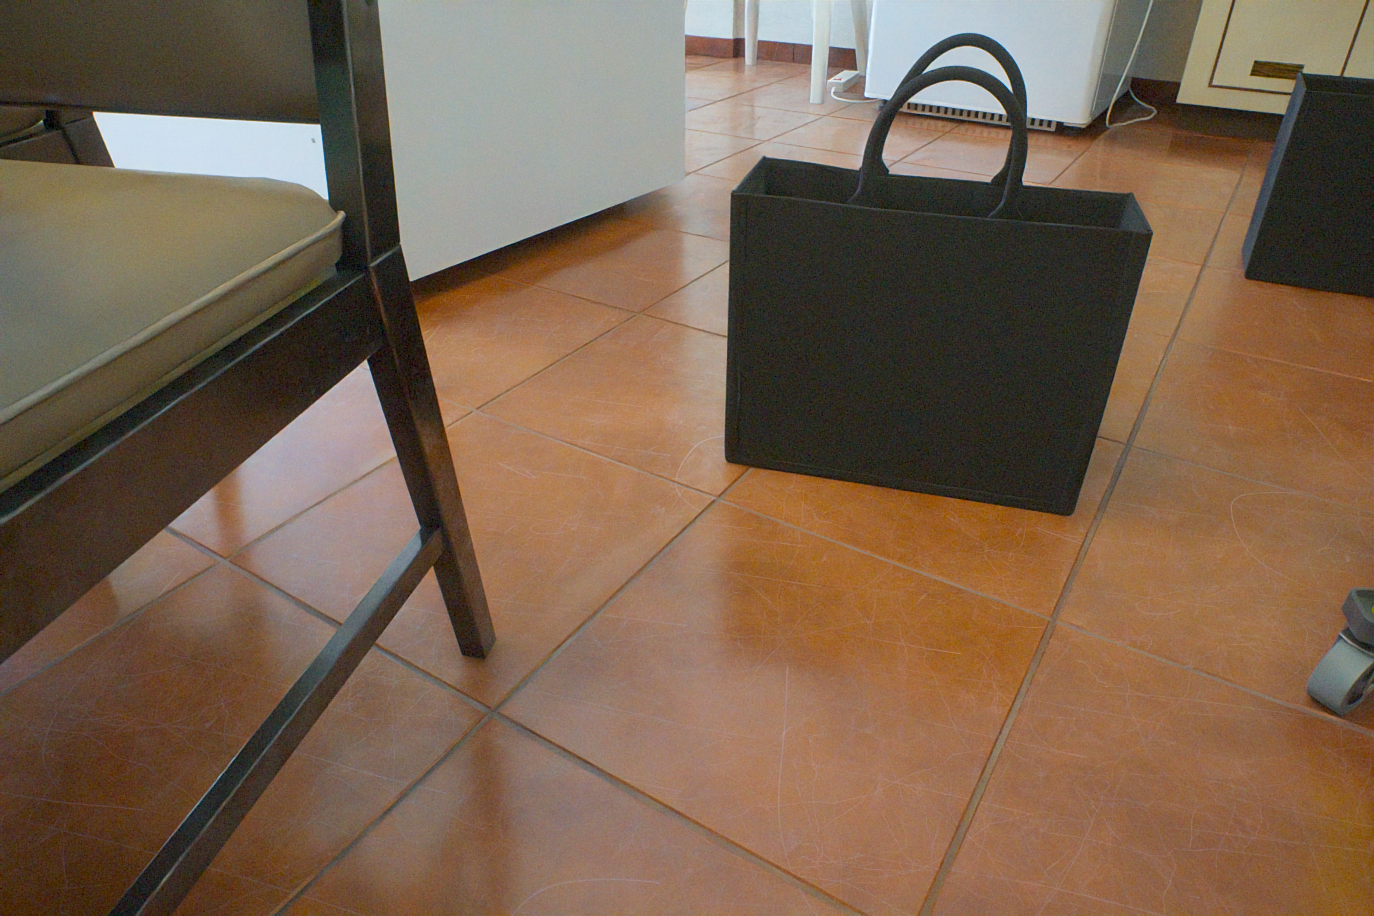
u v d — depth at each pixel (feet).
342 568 3.112
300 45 1.823
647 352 4.538
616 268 5.510
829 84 10.113
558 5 5.139
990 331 3.106
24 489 1.214
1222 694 2.636
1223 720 2.553
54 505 1.227
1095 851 2.204
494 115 5.026
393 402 2.125
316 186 4.654
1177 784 2.370
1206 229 6.188
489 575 3.086
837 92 10.102
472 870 2.159
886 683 2.675
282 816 2.280
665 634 2.849
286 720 1.827
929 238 3.004
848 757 2.447
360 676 2.688
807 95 9.952
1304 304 5.091
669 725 2.540
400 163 4.638
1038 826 2.264
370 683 2.664
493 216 5.258
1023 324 3.060
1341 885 2.125
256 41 1.814
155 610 2.925
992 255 2.974
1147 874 2.151
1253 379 4.315
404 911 2.070
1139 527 3.322
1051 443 3.253
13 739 2.478
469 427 3.915
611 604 2.976
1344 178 4.964
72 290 1.331
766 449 3.608
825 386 3.390
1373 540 3.257
